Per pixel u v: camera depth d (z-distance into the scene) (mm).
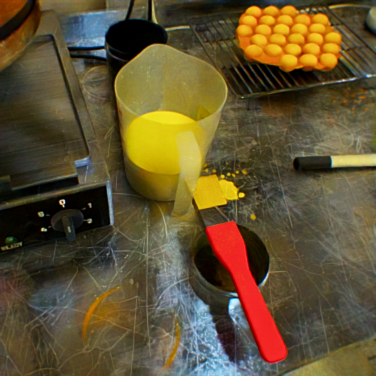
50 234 385
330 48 576
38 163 354
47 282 385
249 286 327
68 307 371
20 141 369
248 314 313
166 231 428
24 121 386
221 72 563
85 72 597
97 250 410
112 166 483
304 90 596
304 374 1109
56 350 346
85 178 348
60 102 407
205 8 681
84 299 376
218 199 380
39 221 361
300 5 699
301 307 382
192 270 355
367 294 394
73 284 385
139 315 369
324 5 706
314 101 581
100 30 648
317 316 377
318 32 610
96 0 642
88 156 350
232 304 361
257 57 567
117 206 446
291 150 515
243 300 320
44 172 336
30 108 399
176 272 398
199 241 384
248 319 313
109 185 355
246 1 698
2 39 259
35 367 337
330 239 432
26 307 369
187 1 660
